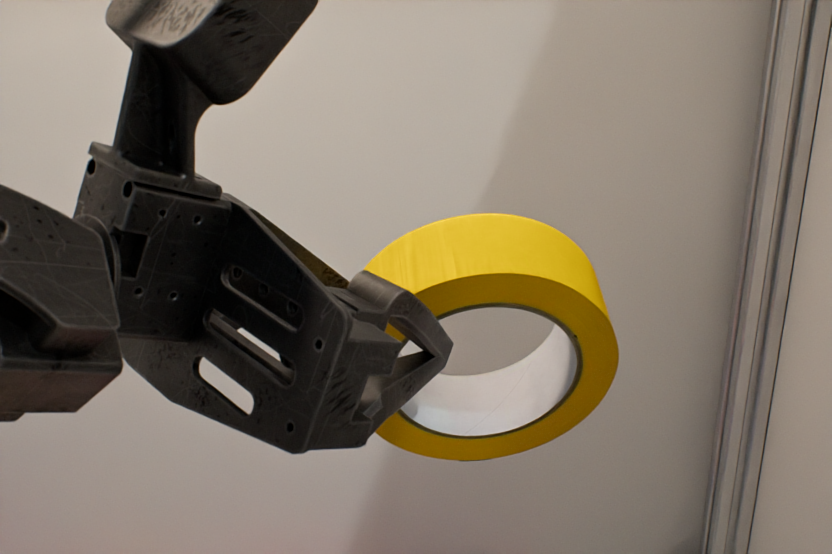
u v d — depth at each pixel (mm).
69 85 627
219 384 717
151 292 265
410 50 617
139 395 721
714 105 631
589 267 368
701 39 614
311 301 247
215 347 273
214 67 243
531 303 342
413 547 778
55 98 630
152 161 263
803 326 631
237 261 270
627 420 729
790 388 654
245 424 260
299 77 624
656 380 715
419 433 389
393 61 620
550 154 645
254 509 763
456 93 628
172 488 755
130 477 751
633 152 644
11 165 649
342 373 243
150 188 253
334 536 773
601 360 367
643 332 699
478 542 776
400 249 355
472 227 349
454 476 750
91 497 758
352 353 243
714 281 682
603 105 632
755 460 708
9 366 219
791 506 655
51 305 219
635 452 741
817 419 610
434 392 405
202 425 731
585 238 669
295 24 255
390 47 617
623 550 779
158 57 249
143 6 252
